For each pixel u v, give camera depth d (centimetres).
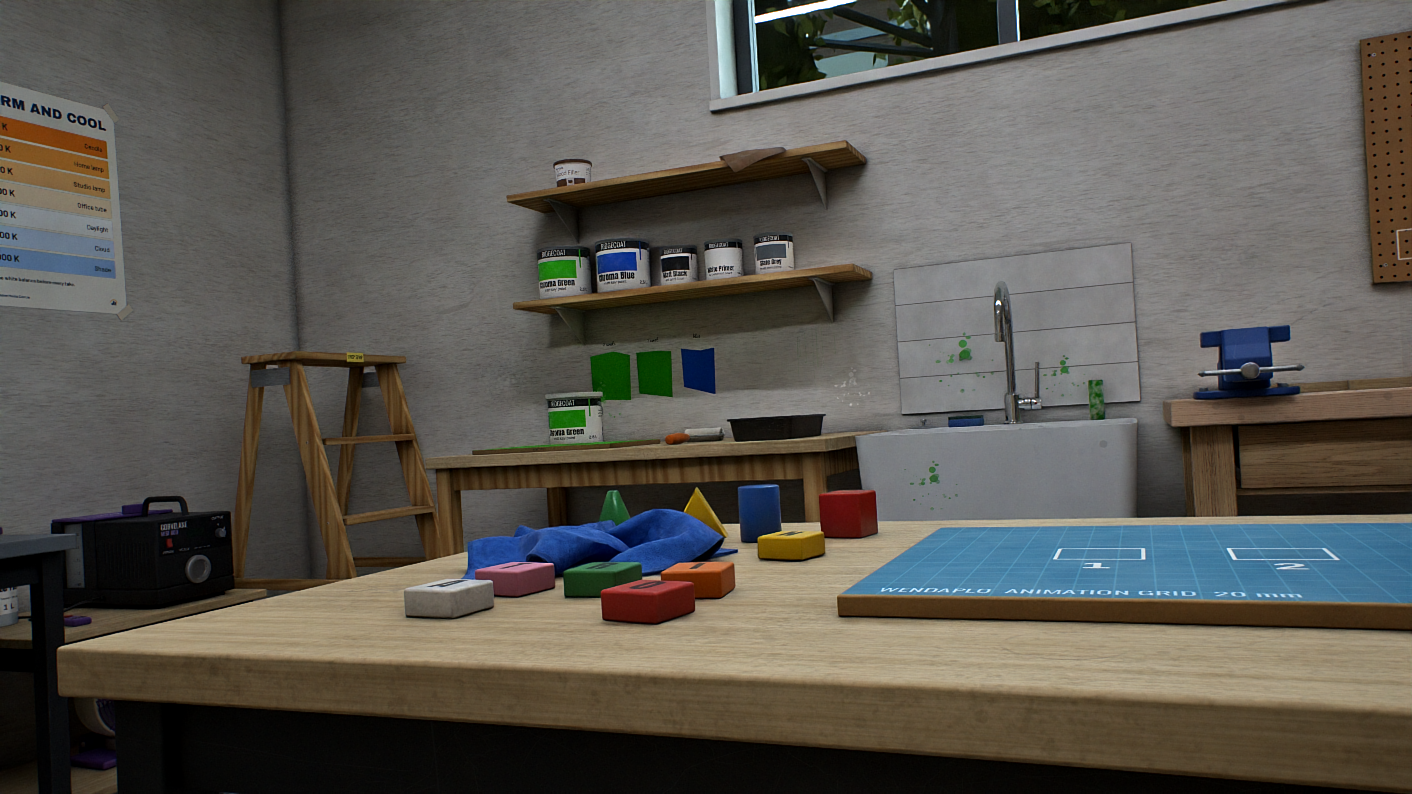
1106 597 51.9
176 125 326.9
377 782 56.9
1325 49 245.4
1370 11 241.9
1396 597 48.3
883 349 286.9
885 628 53.3
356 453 359.1
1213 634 48.1
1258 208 251.1
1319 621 48.1
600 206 320.6
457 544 270.8
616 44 317.5
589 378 323.0
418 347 348.2
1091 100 265.2
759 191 300.3
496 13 334.1
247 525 310.8
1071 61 266.9
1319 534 70.0
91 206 298.6
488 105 335.9
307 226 365.9
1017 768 43.7
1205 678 40.7
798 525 105.9
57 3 293.5
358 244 357.3
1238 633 48.0
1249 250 251.9
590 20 320.9
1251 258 251.8
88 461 293.4
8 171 277.6
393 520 353.3
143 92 316.8
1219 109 254.0
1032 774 43.5
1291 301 248.7
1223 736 38.0
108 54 306.9
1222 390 201.0
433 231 345.1
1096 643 47.5
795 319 296.6
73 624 243.0
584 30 321.8
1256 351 187.7
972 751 41.5
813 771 47.2
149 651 59.4
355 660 53.6
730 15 316.3
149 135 317.7
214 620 68.3
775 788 47.9
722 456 241.0
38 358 282.0
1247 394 192.1
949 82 278.9
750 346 302.1
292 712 59.2
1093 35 263.0
